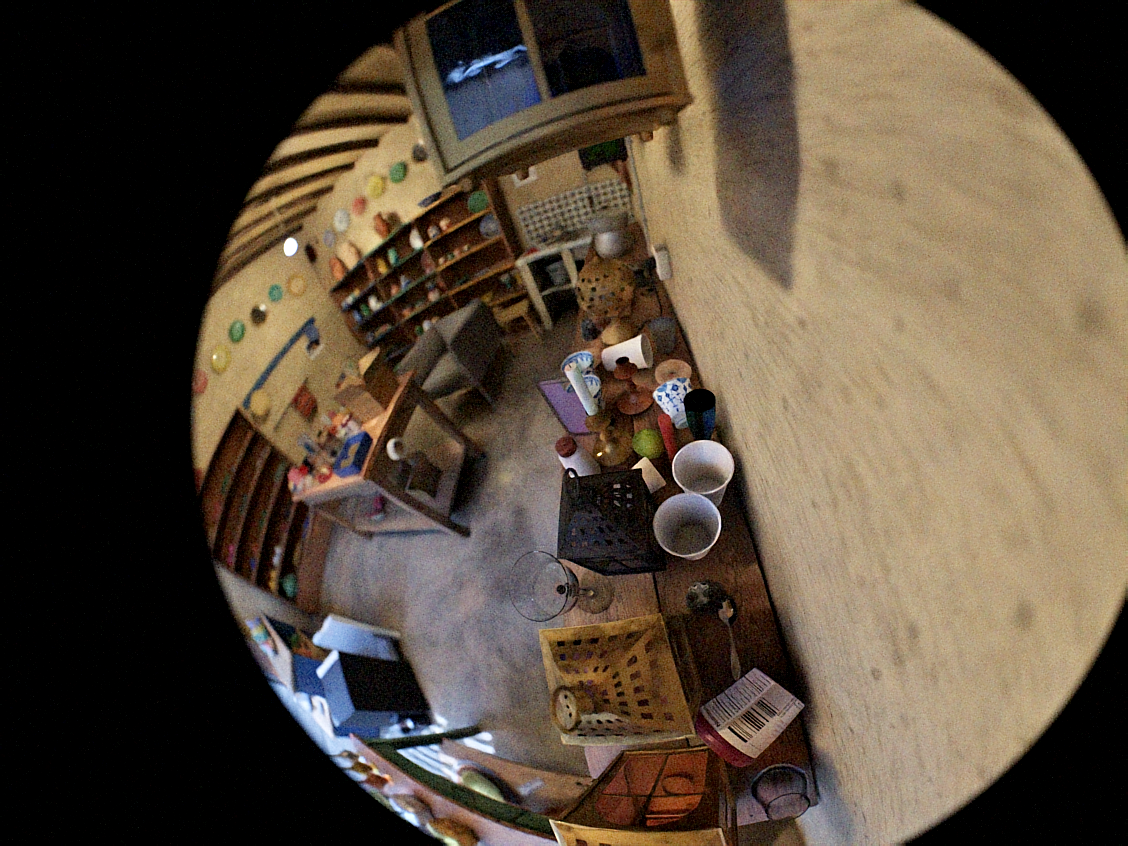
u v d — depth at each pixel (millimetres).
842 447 142
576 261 2403
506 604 1156
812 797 124
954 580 61
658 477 476
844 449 140
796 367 179
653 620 221
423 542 1397
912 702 63
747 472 401
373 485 839
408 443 2052
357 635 645
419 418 2260
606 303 738
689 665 310
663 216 581
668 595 396
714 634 348
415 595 1145
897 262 70
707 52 91
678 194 362
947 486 69
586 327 821
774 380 225
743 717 201
